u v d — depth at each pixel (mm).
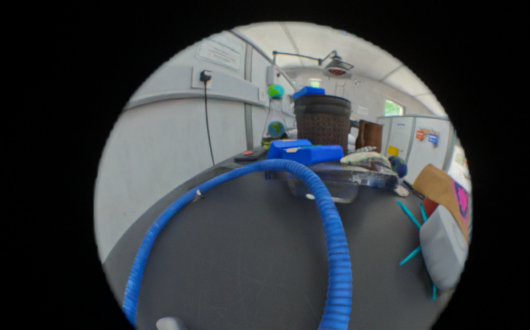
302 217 136
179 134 245
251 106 538
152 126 144
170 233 106
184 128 252
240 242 107
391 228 119
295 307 64
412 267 71
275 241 109
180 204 139
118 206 106
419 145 727
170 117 185
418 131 642
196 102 242
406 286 58
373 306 56
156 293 51
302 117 301
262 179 215
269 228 122
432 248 54
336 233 78
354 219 134
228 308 60
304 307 64
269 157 243
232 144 516
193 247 97
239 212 141
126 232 90
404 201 172
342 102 231
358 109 1836
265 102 534
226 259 92
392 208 154
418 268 67
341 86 1558
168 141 218
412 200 179
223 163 317
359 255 94
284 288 75
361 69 967
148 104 93
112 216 87
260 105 589
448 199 61
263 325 54
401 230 114
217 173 218
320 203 99
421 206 117
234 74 307
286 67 1540
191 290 65
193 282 70
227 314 57
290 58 1134
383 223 127
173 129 216
